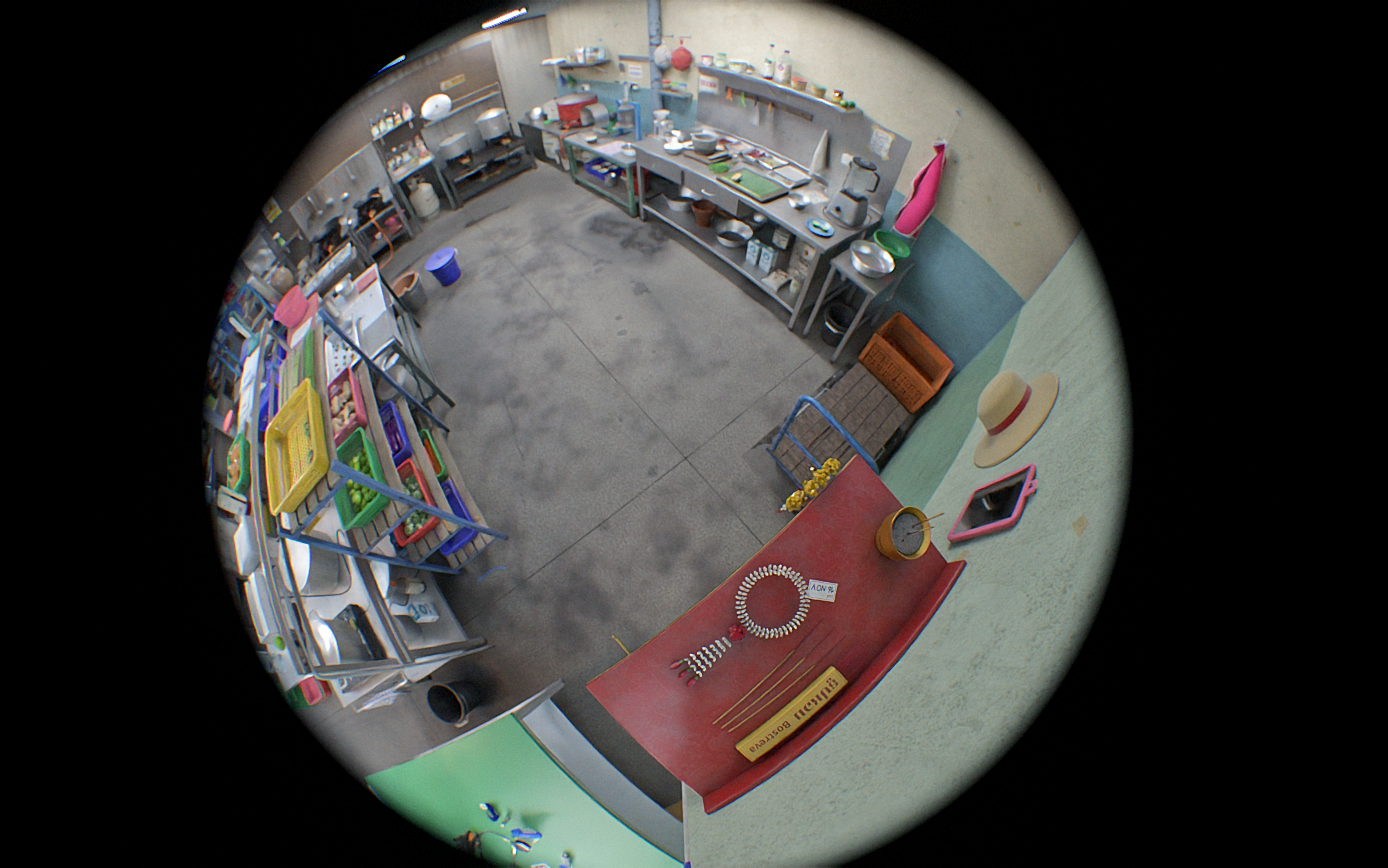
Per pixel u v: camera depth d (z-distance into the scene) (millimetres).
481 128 2861
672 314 2534
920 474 1186
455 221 3243
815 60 1212
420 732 1408
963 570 467
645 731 439
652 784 1379
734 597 523
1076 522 245
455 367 2420
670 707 456
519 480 2089
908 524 492
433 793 769
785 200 1882
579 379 2342
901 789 178
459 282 2789
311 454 776
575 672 1666
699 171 2018
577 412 2252
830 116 1518
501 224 3112
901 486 1304
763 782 356
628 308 2565
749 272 2436
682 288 2634
